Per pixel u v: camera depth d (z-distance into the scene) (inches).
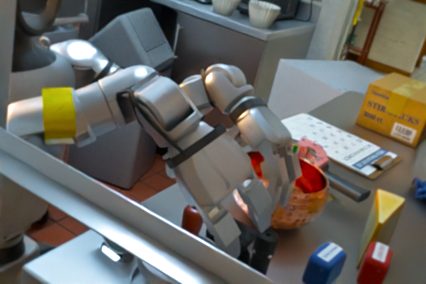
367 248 35.82
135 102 23.51
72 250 31.88
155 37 104.91
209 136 24.08
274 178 28.95
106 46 98.98
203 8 109.21
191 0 114.37
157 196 39.51
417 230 43.57
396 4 246.27
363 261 32.79
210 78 30.83
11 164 18.71
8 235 36.78
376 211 37.04
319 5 120.60
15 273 37.87
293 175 30.81
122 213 17.05
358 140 58.75
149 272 27.44
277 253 36.27
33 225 91.97
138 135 103.81
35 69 32.58
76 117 23.84
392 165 54.68
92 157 107.97
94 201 17.59
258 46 103.28
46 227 92.25
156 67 100.94
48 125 23.53
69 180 17.98
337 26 119.15
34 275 29.41
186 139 23.79
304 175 42.05
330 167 51.14
